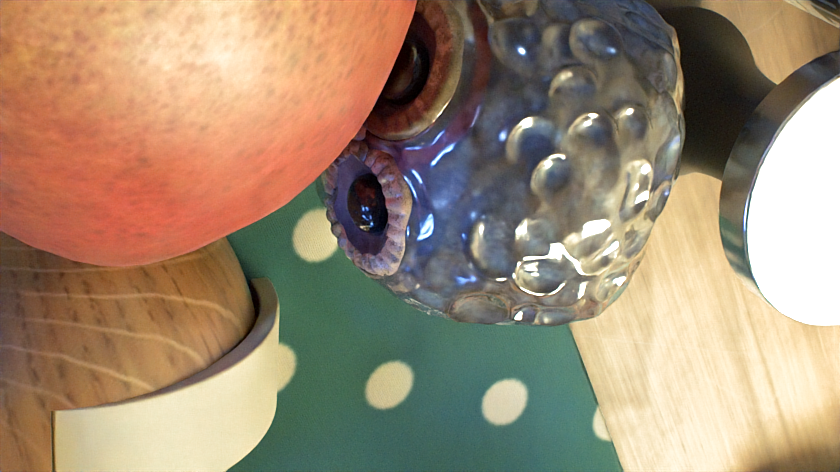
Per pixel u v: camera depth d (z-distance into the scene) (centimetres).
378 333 42.2
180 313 35.1
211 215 28.4
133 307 34.4
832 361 49.4
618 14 33.0
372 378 42.7
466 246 32.3
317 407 42.4
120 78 24.5
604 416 46.7
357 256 34.0
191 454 35.6
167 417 34.8
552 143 31.8
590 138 32.2
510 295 33.2
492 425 44.9
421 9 32.4
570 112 31.8
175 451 35.3
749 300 47.1
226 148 26.7
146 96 24.9
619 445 47.4
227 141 26.5
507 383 44.6
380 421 43.4
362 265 34.0
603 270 33.5
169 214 27.8
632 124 32.5
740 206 34.3
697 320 46.6
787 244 34.9
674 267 45.5
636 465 47.9
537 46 31.8
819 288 35.7
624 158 32.4
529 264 32.8
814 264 35.4
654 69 32.8
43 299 33.7
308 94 26.9
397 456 44.1
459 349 43.5
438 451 44.6
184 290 35.4
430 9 32.3
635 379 46.6
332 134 28.7
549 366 45.0
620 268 33.9
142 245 28.8
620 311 45.4
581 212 32.5
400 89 32.3
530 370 44.7
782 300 35.4
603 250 33.3
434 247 32.4
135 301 34.5
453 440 44.6
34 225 27.9
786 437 50.0
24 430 33.6
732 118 37.5
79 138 25.3
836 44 44.7
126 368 34.2
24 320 33.5
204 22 24.4
